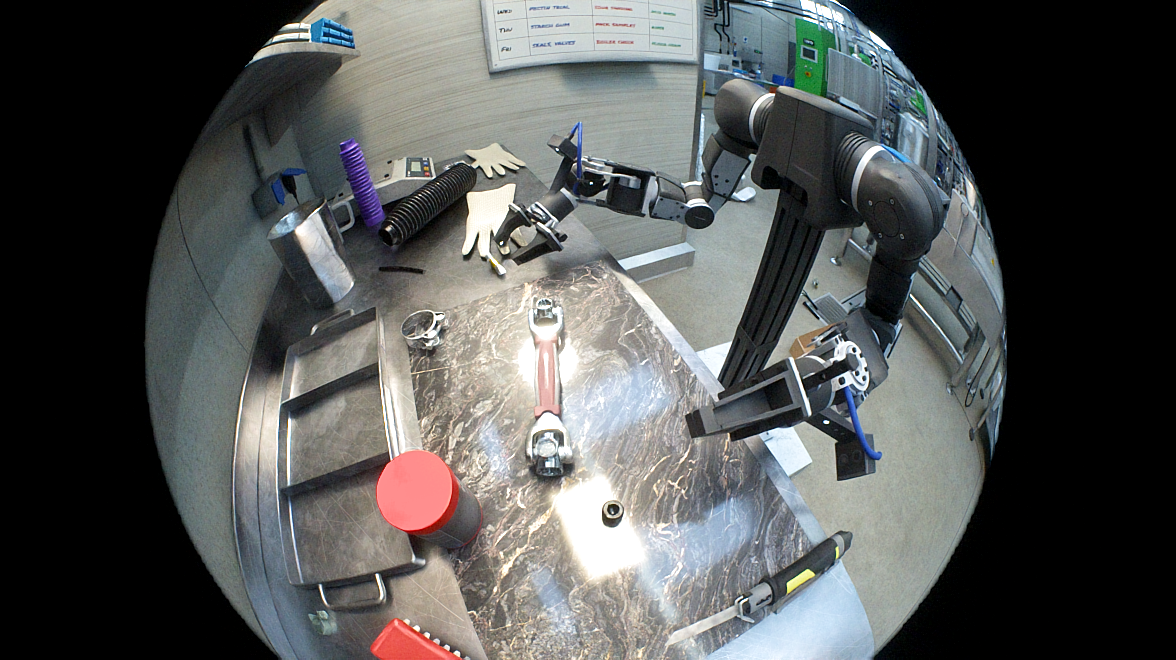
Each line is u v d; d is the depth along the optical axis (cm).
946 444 103.7
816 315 170.8
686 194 60.9
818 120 27.1
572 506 34.2
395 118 94.2
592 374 45.2
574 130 52.8
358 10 53.2
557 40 93.8
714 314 176.7
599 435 39.5
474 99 101.7
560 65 103.0
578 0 82.3
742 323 61.3
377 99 85.9
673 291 189.8
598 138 131.7
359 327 53.8
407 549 30.8
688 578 28.1
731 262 206.1
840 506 103.7
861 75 137.1
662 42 104.3
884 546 85.0
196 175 23.9
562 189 57.4
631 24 95.2
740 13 536.4
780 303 51.9
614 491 35.0
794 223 41.4
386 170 88.2
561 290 56.2
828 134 26.9
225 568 17.0
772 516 31.0
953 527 65.3
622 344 48.2
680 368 44.9
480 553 30.9
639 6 89.0
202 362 31.4
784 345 160.2
